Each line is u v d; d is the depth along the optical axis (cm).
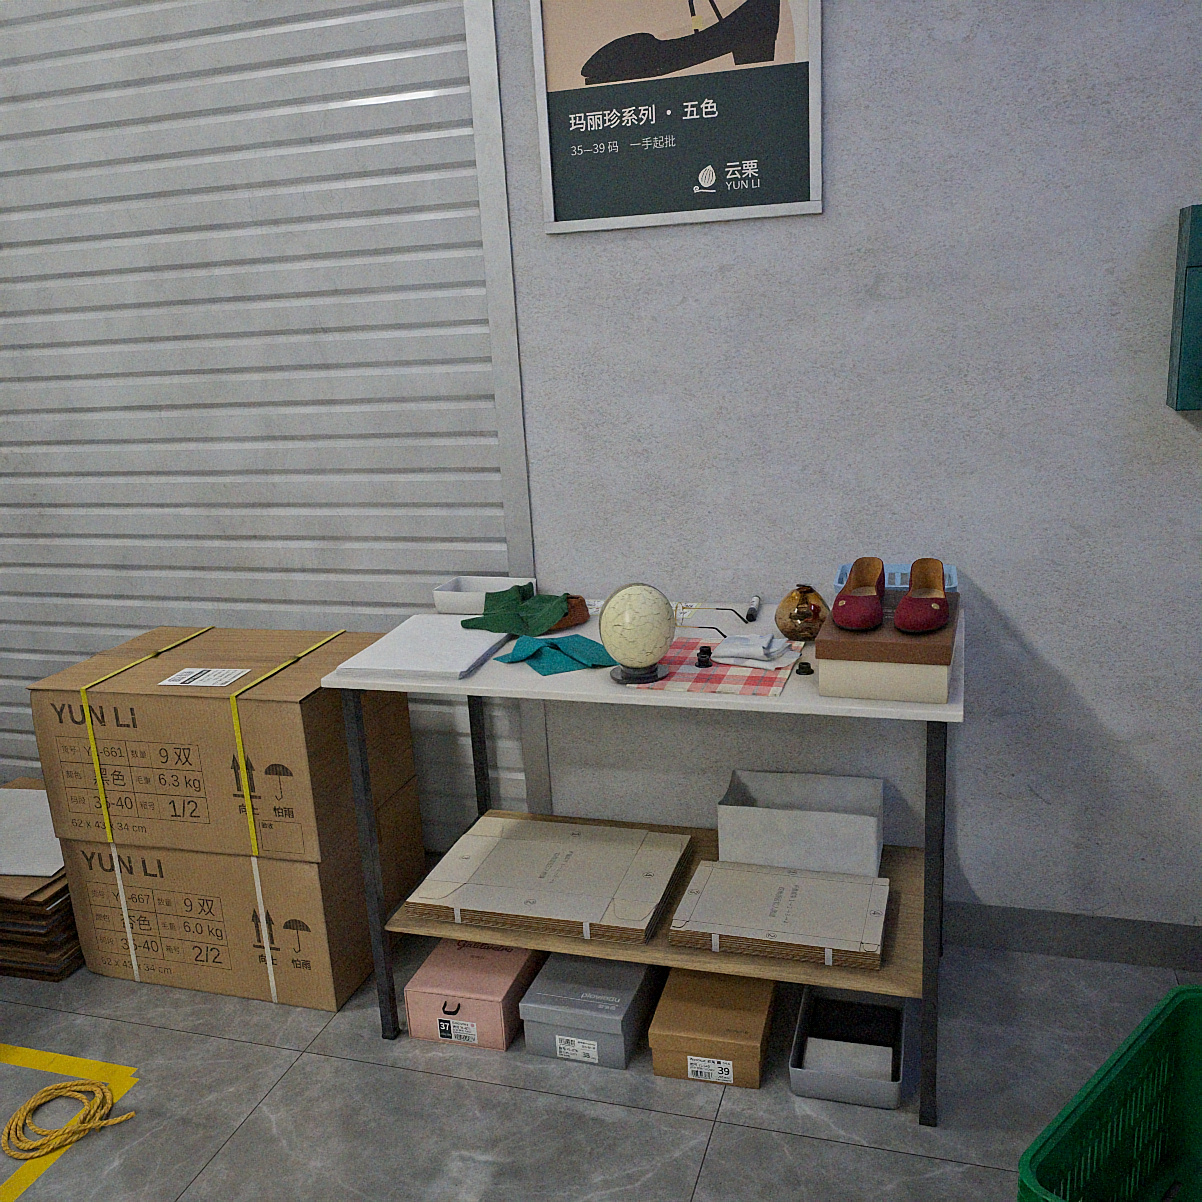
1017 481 210.7
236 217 244.1
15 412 275.9
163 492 268.5
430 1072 207.8
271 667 230.4
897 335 210.4
